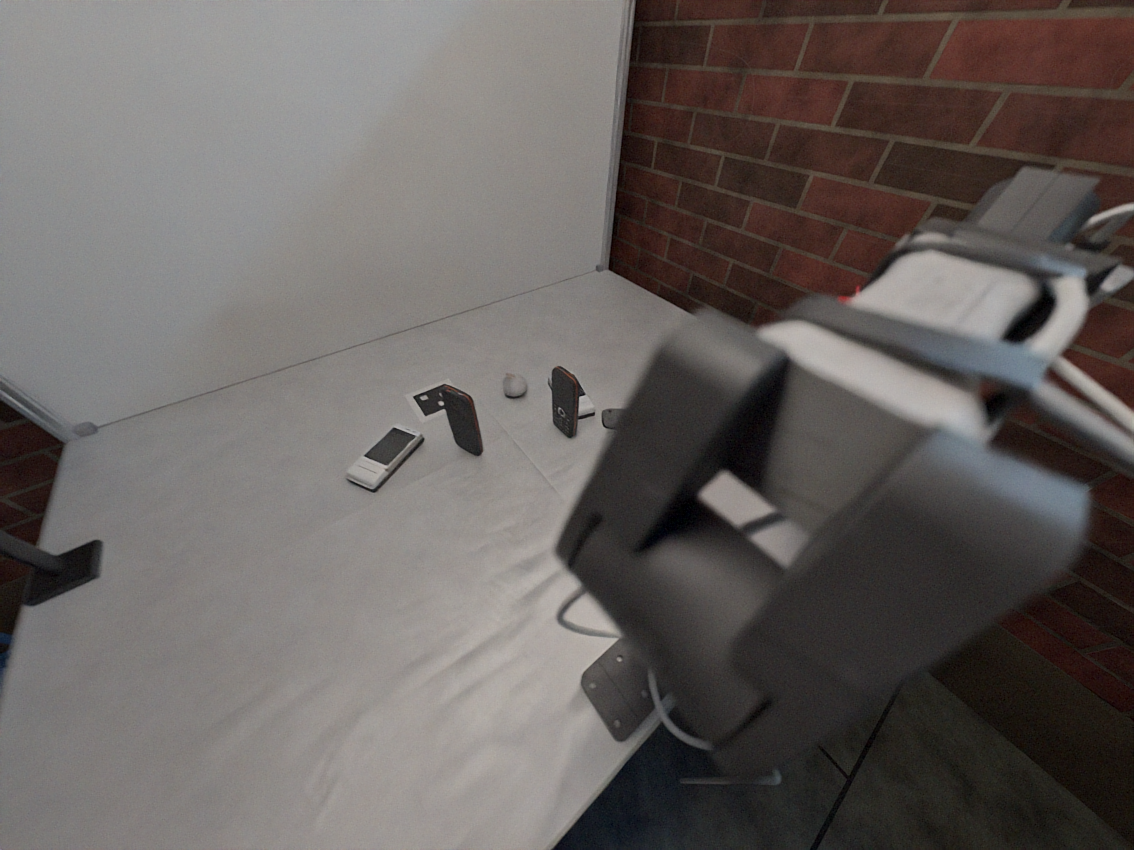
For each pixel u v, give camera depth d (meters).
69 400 0.609
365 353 0.825
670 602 0.116
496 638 0.434
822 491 0.116
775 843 0.795
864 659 0.081
